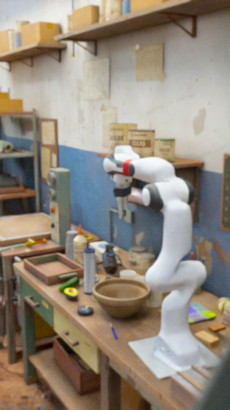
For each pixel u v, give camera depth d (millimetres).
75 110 3870
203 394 469
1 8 5193
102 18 2977
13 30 4477
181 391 1623
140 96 3029
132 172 1999
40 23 3804
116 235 3501
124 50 3133
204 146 2550
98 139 3582
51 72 4206
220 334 2071
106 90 3386
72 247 3121
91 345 2184
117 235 3489
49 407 2950
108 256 2843
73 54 3687
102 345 2052
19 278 3066
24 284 2956
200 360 1864
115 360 1960
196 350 1838
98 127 3561
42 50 4092
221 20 2337
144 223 3152
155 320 2256
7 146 4803
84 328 2198
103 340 2064
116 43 3210
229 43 2308
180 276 1820
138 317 2288
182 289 1855
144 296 2229
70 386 2797
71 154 4029
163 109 2832
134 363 1880
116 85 3270
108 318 2278
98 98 3501
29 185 5027
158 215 3000
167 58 2745
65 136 4095
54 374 2922
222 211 2473
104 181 3572
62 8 3873
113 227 3528
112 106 3348
